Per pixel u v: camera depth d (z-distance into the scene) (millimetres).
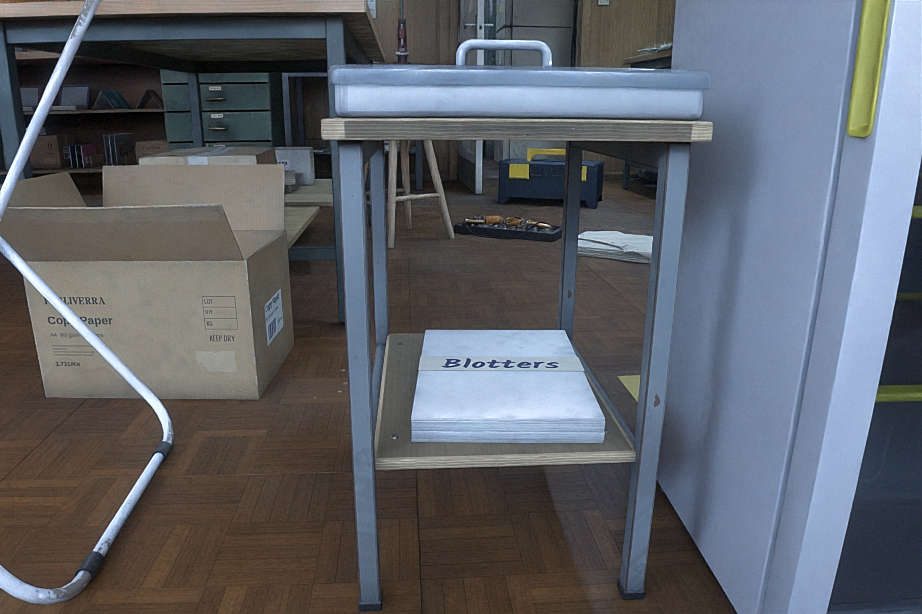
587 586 758
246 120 4167
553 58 5705
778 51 600
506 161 3805
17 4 1342
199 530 853
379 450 697
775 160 611
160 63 2398
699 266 794
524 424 707
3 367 1383
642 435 676
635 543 714
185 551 811
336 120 551
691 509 820
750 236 664
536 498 933
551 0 5565
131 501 884
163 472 990
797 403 582
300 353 1481
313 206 2164
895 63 452
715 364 751
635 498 698
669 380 898
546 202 3875
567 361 863
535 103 570
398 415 777
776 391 614
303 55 2569
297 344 1538
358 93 554
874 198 480
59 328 1199
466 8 4431
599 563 797
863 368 520
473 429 709
